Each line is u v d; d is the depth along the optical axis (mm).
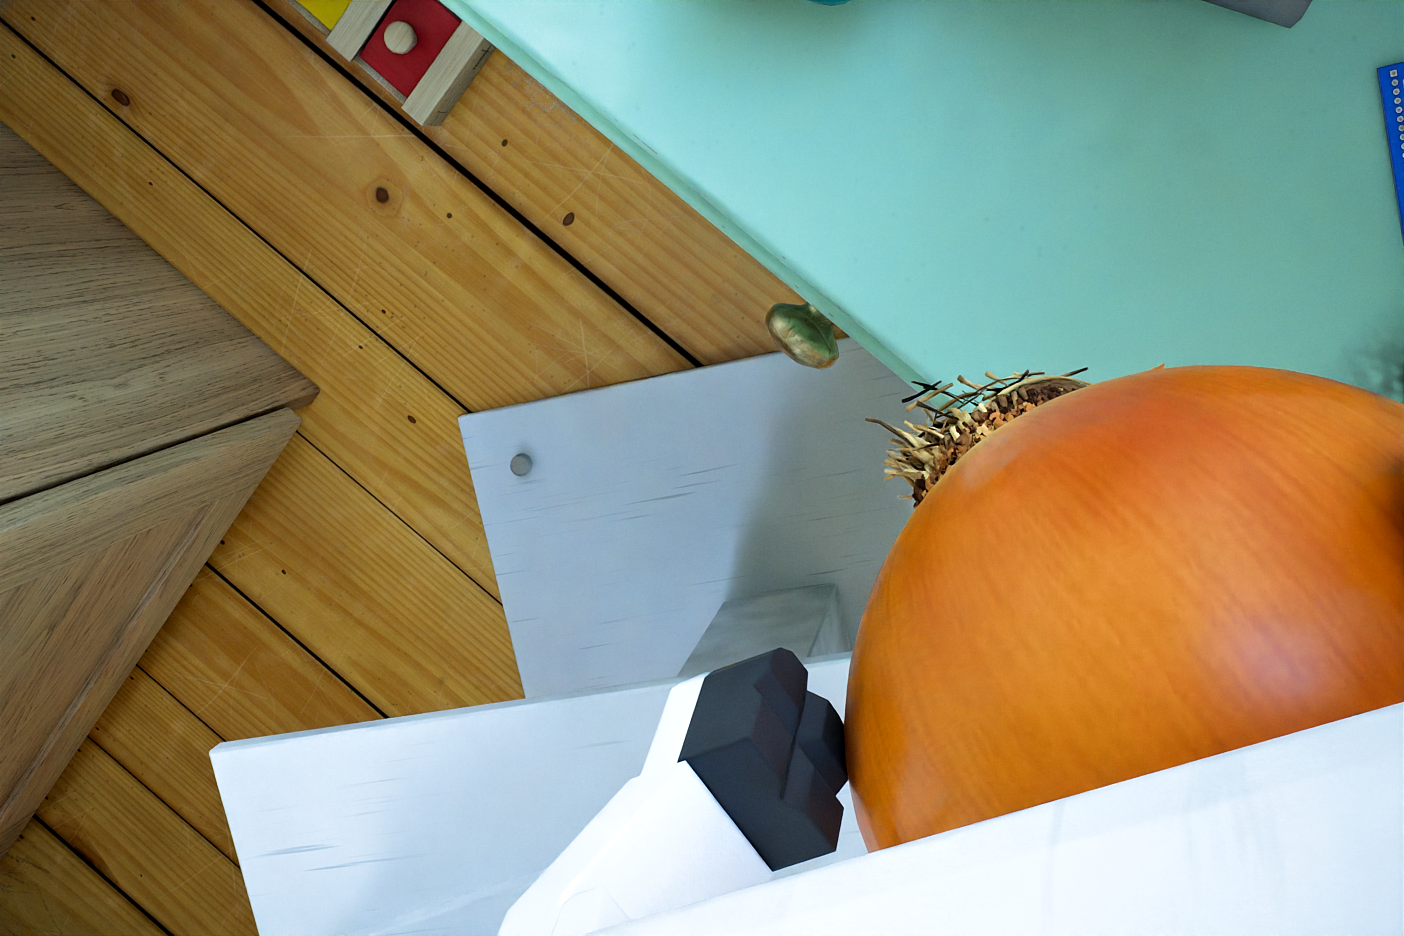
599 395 1222
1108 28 423
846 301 455
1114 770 128
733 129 453
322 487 1311
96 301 1154
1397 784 87
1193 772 98
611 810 154
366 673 1337
